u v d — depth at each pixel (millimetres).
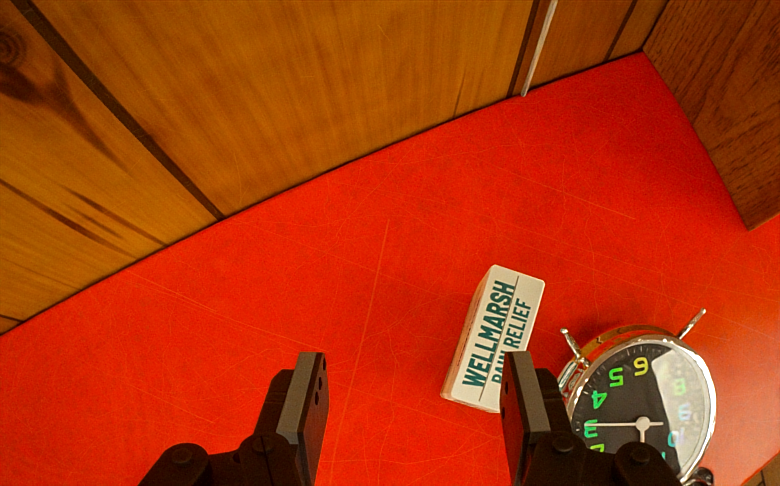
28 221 264
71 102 203
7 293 322
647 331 305
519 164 372
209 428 344
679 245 352
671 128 372
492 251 359
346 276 362
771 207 308
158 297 366
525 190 367
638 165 367
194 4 189
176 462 116
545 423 127
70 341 363
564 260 355
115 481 338
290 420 133
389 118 351
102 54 188
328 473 333
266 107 281
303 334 355
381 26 255
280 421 133
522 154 373
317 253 366
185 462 116
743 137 311
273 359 352
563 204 364
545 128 377
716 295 341
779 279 339
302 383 147
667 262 350
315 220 371
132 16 178
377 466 333
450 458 331
